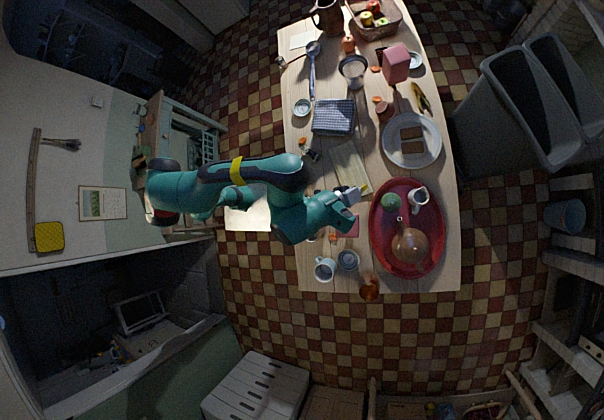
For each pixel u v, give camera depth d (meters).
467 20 1.020
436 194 0.615
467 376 1.121
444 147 0.596
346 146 0.716
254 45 1.800
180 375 1.205
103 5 1.130
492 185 1.097
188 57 2.264
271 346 1.816
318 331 1.616
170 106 1.231
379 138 0.680
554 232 0.876
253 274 1.852
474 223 1.156
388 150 0.652
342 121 0.669
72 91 0.672
